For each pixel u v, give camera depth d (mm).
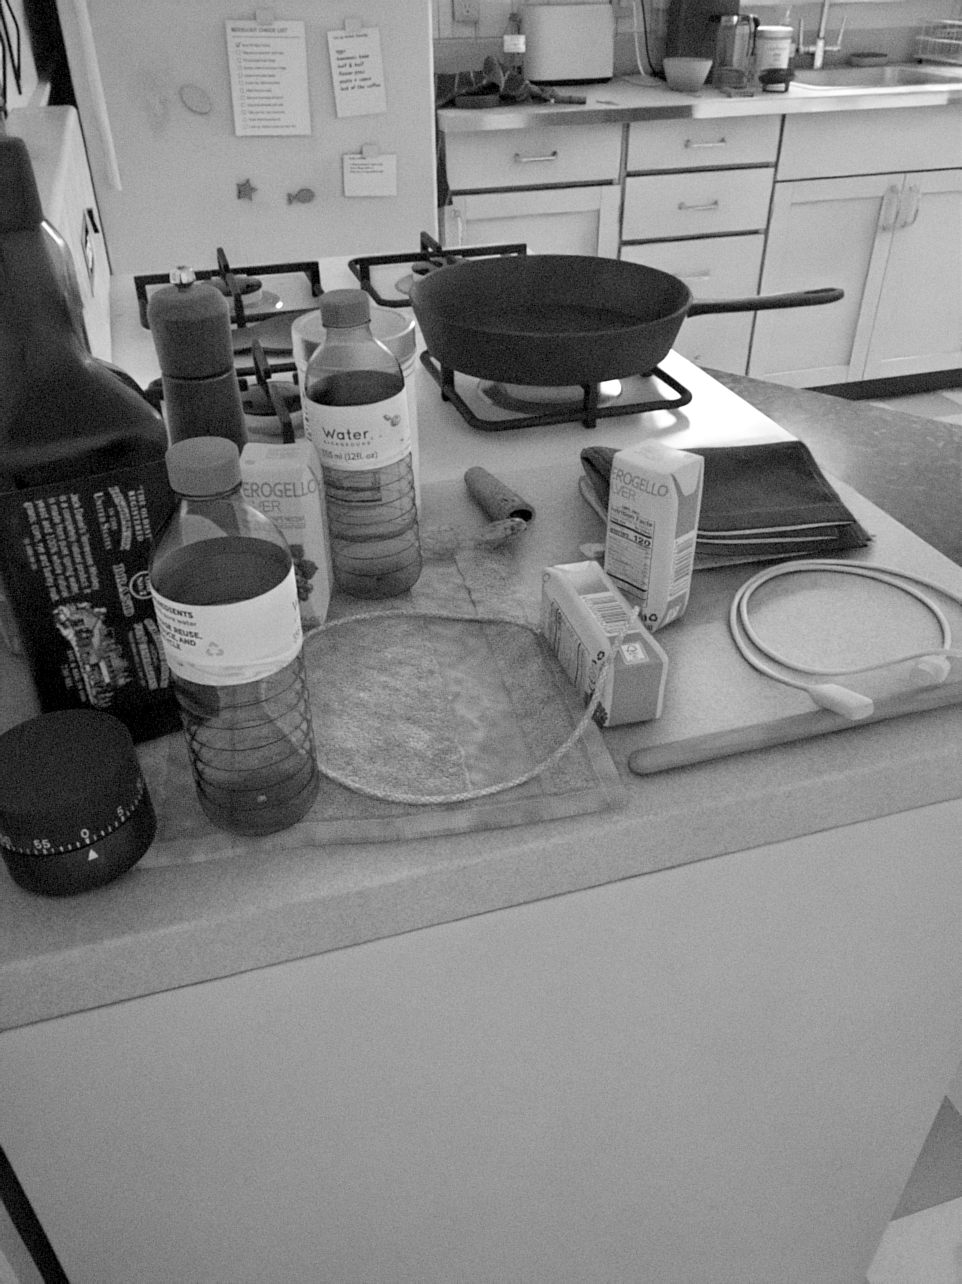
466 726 523
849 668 568
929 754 509
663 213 2712
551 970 514
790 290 2956
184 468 367
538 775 492
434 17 2840
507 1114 575
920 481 1823
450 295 1012
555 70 2818
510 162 2527
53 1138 472
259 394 910
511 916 481
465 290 1024
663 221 2724
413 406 671
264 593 390
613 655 501
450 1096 549
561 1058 560
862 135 2756
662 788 489
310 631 590
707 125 2619
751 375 3064
